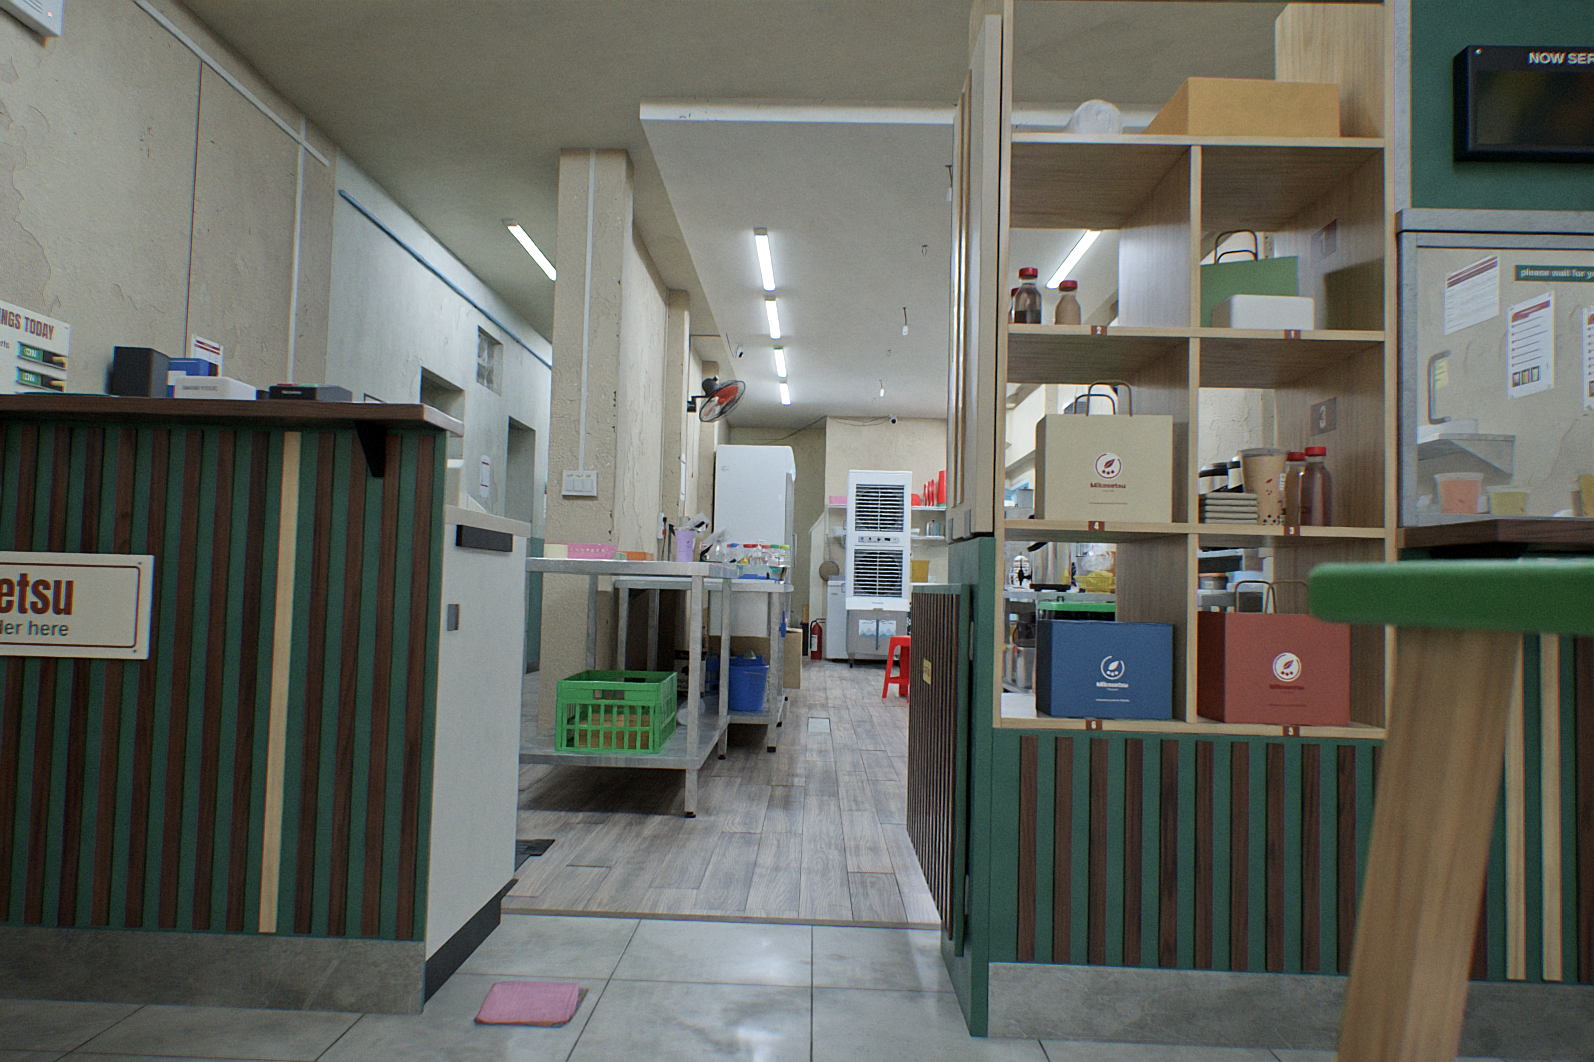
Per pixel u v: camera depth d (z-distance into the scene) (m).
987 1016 1.858
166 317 3.826
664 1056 1.746
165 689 1.926
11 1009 1.860
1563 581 0.360
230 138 4.208
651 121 4.546
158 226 3.767
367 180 5.482
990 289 1.937
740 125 4.562
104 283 3.491
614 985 2.047
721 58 4.186
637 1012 1.922
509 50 4.169
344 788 1.901
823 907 2.587
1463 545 1.747
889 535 10.550
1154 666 1.936
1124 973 1.853
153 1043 1.741
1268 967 1.841
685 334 7.483
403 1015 1.880
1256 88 2.053
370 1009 1.885
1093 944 1.851
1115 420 1.946
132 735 1.924
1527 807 1.850
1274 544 2.212
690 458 9.120
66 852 1.909
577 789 3.972
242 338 4.336
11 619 1.924
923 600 2.541
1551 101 1.892
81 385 3.395
